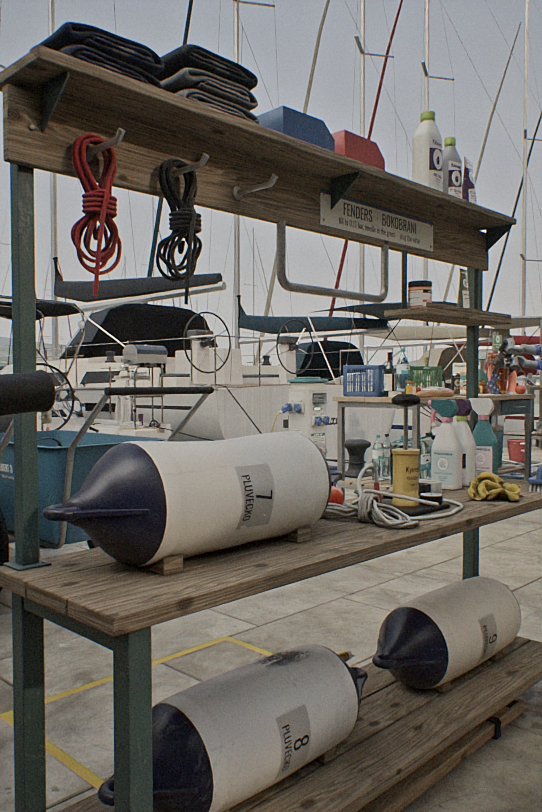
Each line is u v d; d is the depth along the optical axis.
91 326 11.748
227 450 1.241
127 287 12.843
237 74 1.382
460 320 2.074
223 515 1.182
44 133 1.177
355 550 1.311
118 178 1.281
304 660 1.441
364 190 1.809
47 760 1.782
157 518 1.095
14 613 1.203
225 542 1.234
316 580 3.399
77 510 1.072
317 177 1.693
